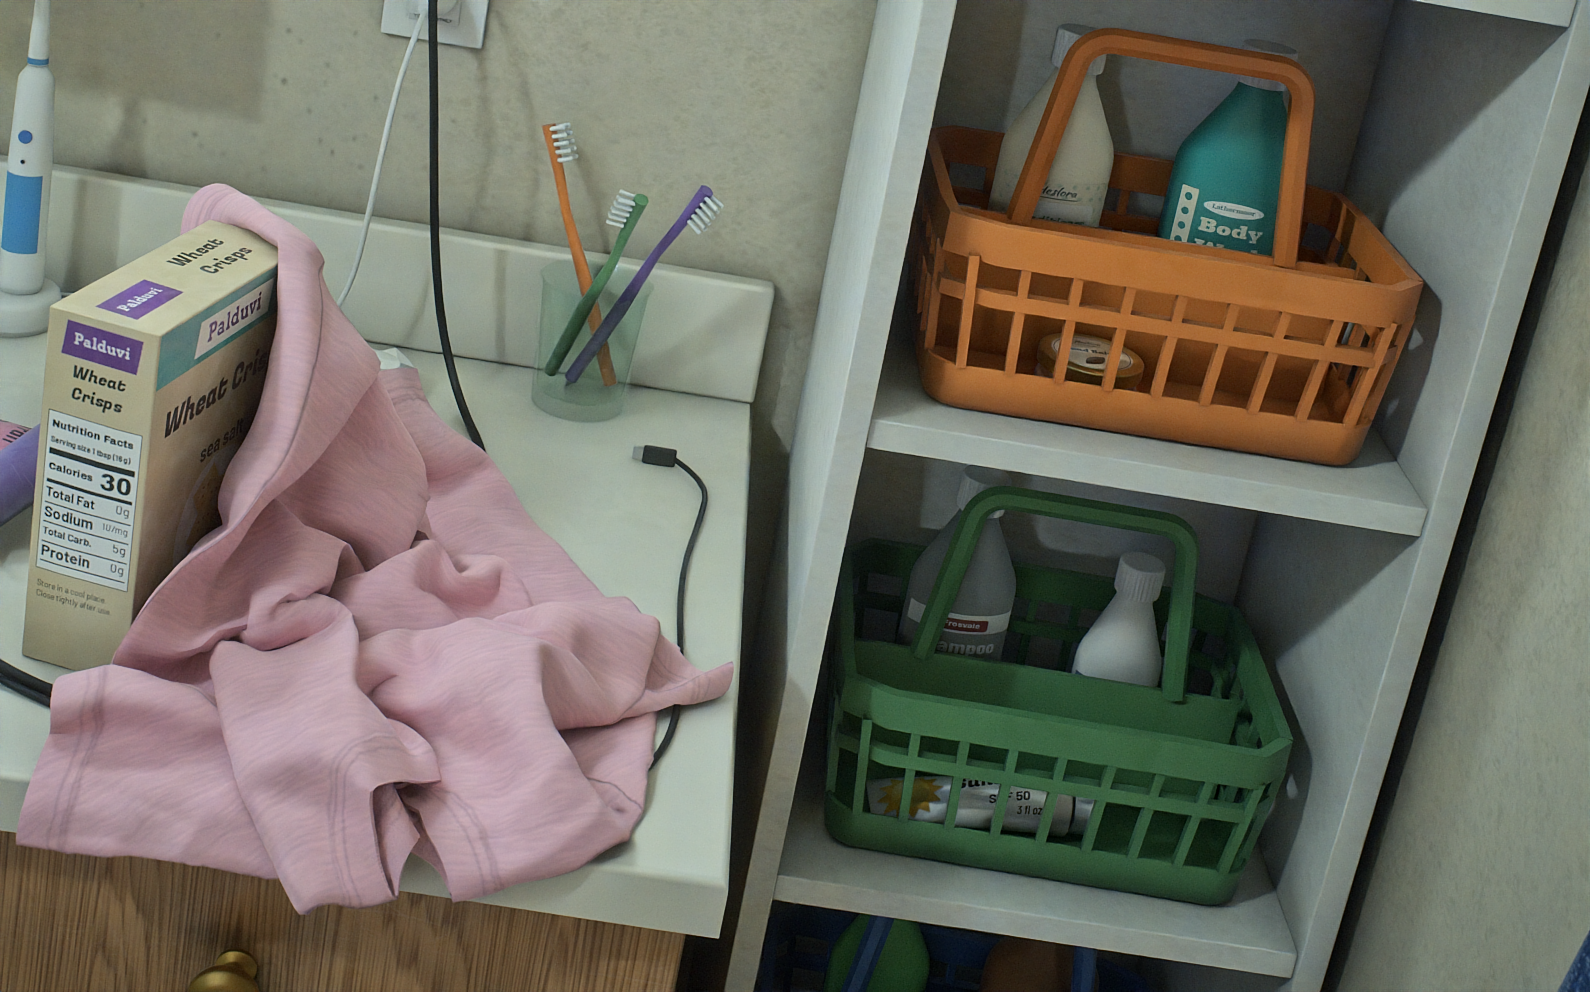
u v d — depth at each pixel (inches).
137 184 55.79
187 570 38.77
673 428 55.04
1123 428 47.09
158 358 37.62
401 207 56.72
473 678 38.65
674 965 38.68
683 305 56.54
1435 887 45.49
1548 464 43.49
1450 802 45.47
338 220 55.96
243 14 55.23
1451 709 46.27
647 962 38.66
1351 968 49.48
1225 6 54.65
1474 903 43.41
